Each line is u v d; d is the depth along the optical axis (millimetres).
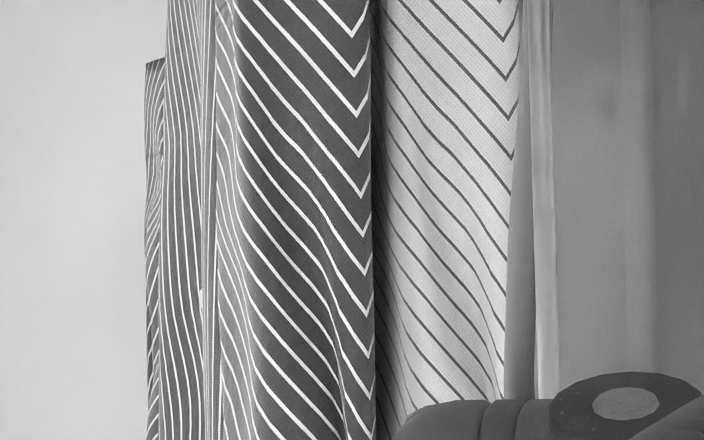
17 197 1120
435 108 656
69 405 1112
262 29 651
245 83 647
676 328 1133
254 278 634
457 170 649
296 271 637
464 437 226
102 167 1132
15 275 1115
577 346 1174
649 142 1186
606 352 1177
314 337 633
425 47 661
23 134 1126
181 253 943
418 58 660
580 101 1193
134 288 1127
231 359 671
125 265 1128
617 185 1191
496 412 228
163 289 958
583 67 1196
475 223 645
